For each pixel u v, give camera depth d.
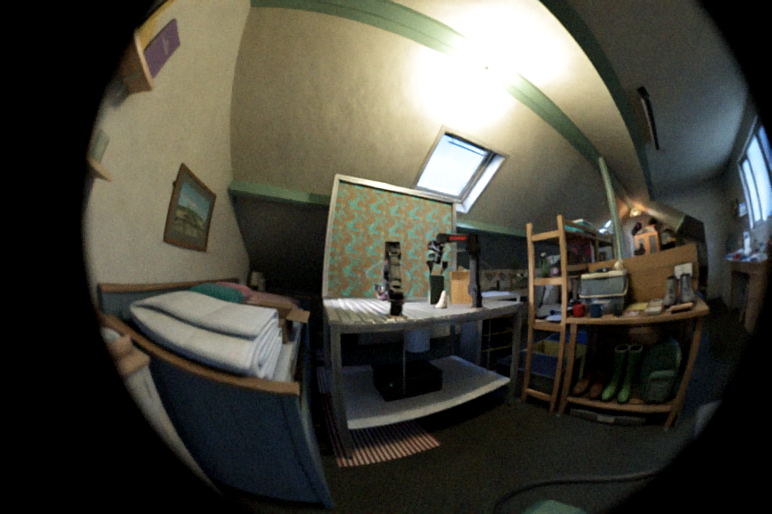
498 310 1.202
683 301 0.478
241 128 1.184
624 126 1.273
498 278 4.076
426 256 1.985
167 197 0.523
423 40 1.160
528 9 0.656
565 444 0.519
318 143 1.537
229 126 1.117
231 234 1.552
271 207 1.797
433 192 2.496
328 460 0.485
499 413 1.028
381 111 1.511
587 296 1.129
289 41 0.906
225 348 0.338
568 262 1.301
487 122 1.800
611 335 1.094
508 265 4.143
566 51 0.854
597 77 0.921
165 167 0.466
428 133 1.753
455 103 1.607
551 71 1.154
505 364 1.419
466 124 1.772
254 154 1.381
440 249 1.421
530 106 1.728
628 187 2.962
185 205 0.713
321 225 2.154
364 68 1.236
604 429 0.484
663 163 1.531
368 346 2.520
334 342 0.736
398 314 0.925
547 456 0.478
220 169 1.151
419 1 0.828
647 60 0.566
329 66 1.147
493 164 2.275
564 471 0.314
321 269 2.696
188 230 0.766
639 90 0.801
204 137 0.802
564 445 0.514
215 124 0.894
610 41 0.601
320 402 1.039
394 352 2.387
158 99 0.257
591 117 1.504
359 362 1.948
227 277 1.443
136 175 0.243
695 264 0.564
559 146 2.203
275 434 0.270
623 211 4.433
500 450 0.635
